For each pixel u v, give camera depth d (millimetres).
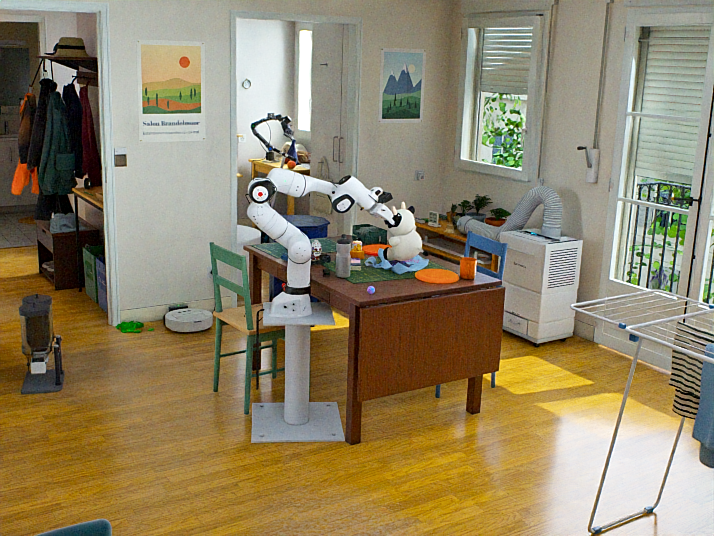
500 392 4683
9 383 4582
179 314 5609
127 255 5533
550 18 5566
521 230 5636
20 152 6400
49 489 3494
